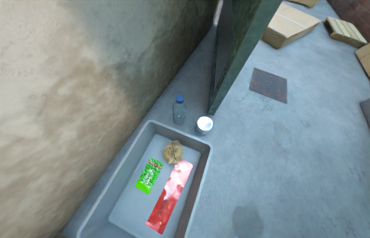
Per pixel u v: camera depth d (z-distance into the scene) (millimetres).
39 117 201
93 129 327
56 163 263
